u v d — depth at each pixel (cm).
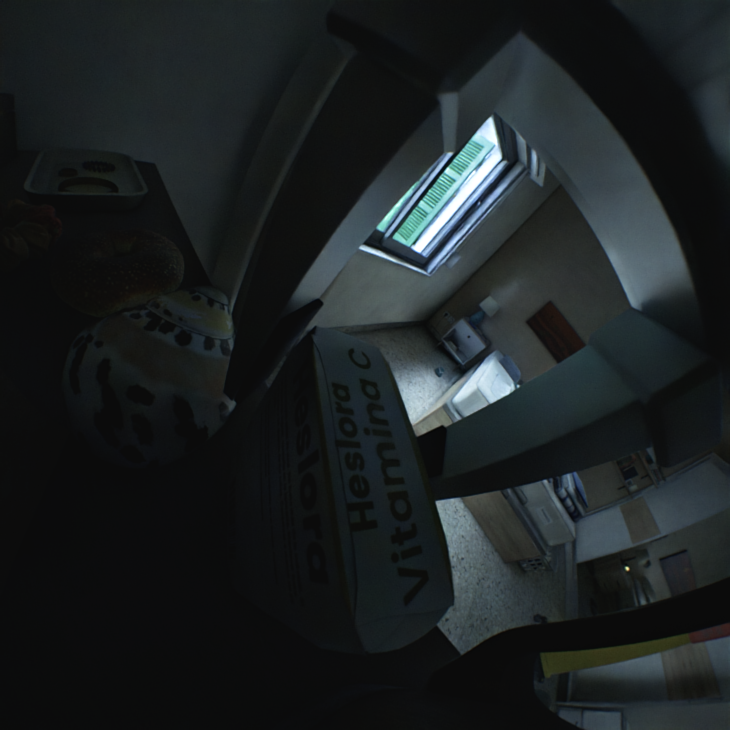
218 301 9.2
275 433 5.4
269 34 24.1
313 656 7.7
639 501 164.4
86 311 10.2
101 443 6.4
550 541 114.8
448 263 184.3
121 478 8.3
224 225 64.9
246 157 49.9
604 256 163.2
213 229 63.7
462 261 211.0
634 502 170.0
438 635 10.9
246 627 7.4
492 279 255.3
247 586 5.7
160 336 7.2
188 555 8.2
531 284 226.8
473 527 142.7
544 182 116.1
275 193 53.9
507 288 246.6
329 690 6.8
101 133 24.5
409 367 222.8
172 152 37.8
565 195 168.7
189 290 8.6
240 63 27.7
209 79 27.9
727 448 92.5
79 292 9.4
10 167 10.2
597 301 181.7
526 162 107.4
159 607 6.2
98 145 25.9
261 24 21.5
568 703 63.6
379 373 5.4
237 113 38.0
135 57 16.7
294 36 26.2
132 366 6.4
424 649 10.0
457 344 292.0
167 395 7.1
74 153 15.7
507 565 137.2
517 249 225.1
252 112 39.6
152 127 30.2
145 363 6.7
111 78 17.3
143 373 6.6
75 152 15.7
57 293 9.2
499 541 137.5
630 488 172.9
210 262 73.4
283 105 36.4
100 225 14.9
